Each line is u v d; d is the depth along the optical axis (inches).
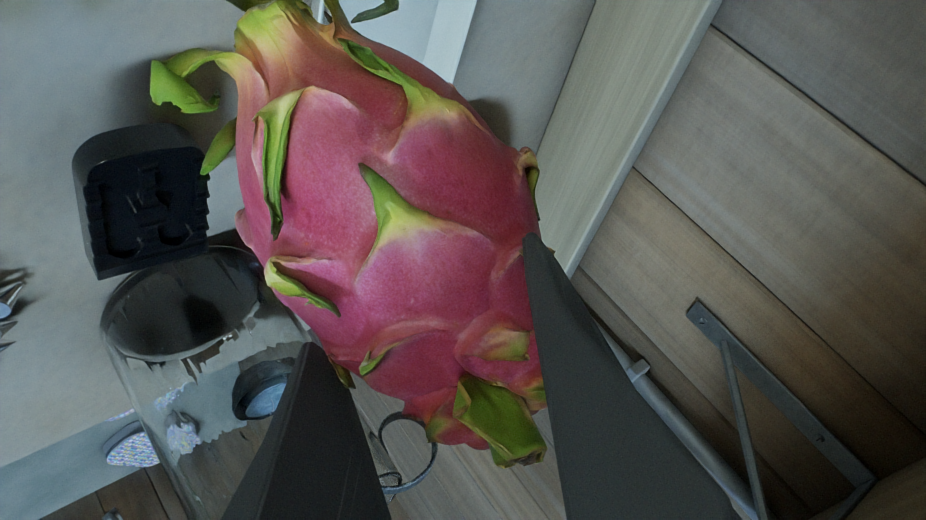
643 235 23.61
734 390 20.88
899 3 14.82
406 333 5.72
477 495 44.13
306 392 6.24
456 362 5.89
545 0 19.03
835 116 16.95
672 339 24.38
